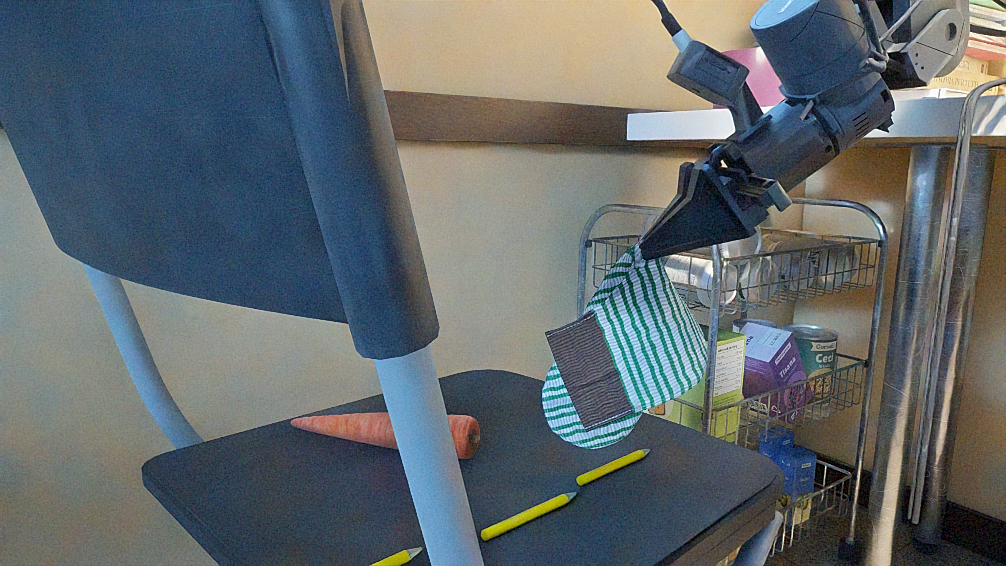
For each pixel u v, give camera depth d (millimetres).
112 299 518
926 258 939
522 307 1047
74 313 700
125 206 268
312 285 230
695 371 531
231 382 804
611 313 530
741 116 497
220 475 516
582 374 538
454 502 250
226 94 211
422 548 417
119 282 522
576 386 539
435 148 915
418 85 886
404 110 863
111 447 740
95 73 240
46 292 683
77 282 697
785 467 1134
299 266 229
